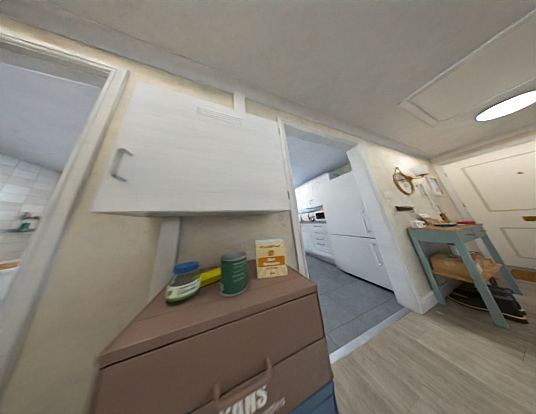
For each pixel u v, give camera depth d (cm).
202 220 51.5
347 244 142.1
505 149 147.2
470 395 44.2
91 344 32.6
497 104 103.7
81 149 43.5
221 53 65.5
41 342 30.1
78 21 52.8
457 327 70.5
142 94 38.8
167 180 33.8
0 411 26.1
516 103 99.3
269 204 43.3
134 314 36.9
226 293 26.6
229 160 42.9
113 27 55.3
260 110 86.7
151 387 16.1
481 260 98.9
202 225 51.0
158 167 34.0
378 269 112.9
